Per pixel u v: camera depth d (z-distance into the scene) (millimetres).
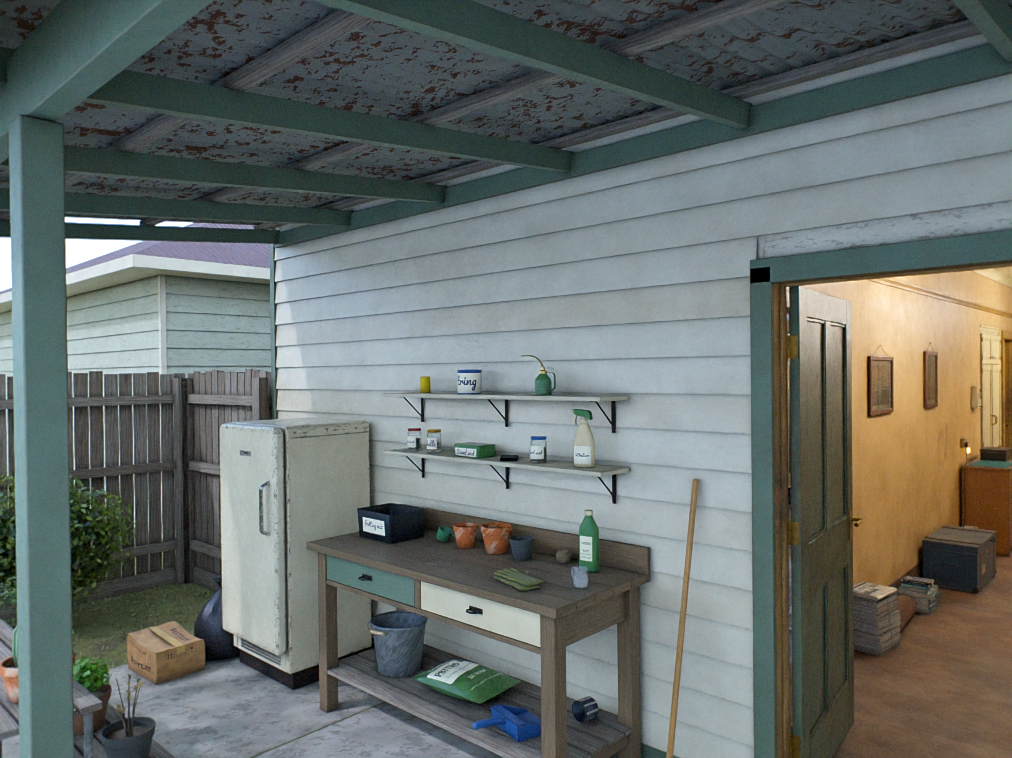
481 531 3483
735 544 2854
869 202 2510
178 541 6070
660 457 3077
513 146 3055
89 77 1440
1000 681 4014
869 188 2514
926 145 2391
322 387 4776
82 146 2801
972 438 7348
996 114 2264
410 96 2511
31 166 1646
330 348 4725
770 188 2740
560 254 3425
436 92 2494
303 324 4940
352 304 4550
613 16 1956
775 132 2729
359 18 1745
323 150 3146
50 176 1674
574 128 3156
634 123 2958
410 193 3746
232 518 4232
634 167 3147
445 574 3125
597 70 2048
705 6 1965
